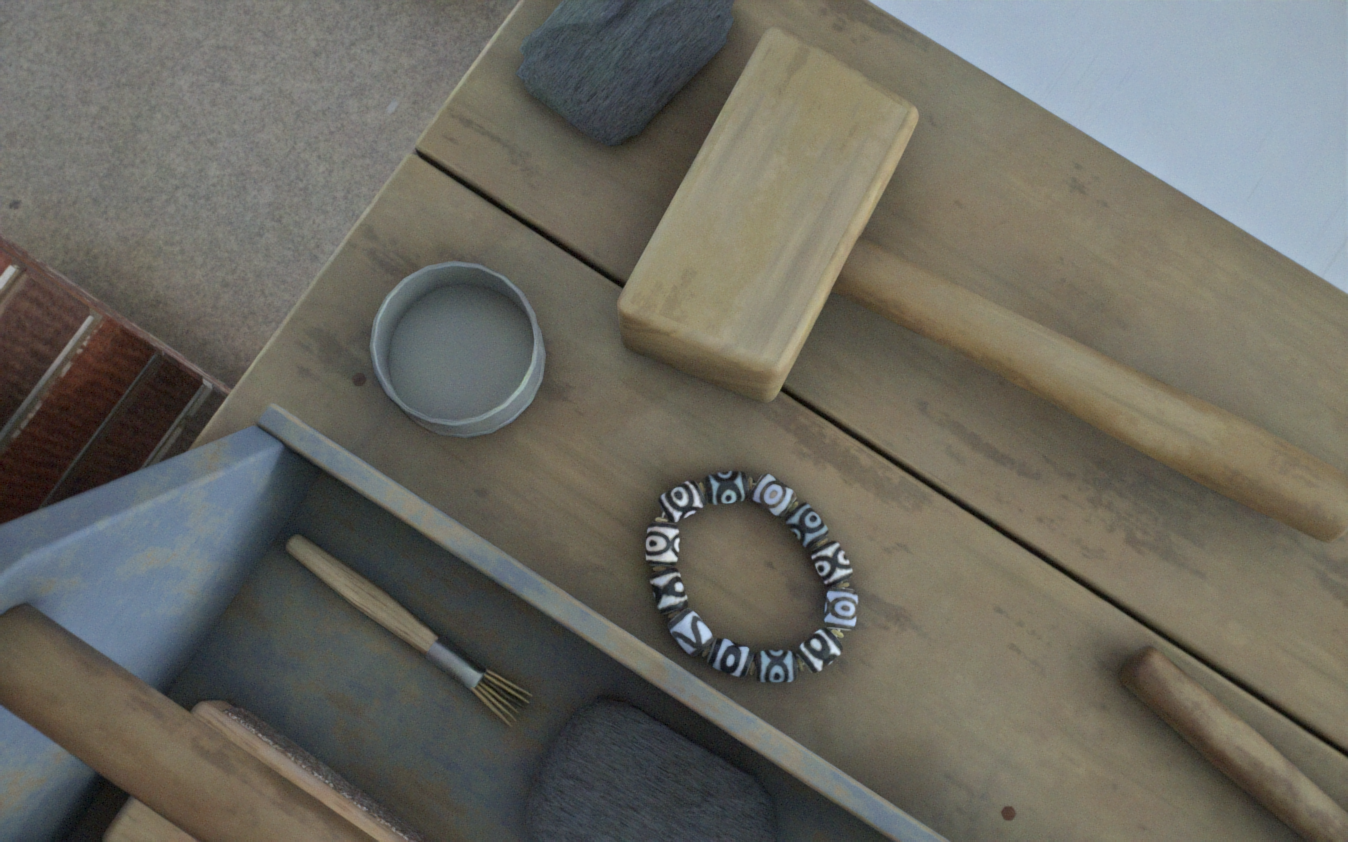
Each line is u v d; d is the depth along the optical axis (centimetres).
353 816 50.7
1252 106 114.9
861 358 57.4
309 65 140.2
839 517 56.3
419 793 53.4
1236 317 57.8
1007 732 54.9
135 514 41.3
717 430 56.9
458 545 49.1
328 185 138.0
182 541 46.0
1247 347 57.5
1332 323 57.7
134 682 37.3
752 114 52.9
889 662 55.3
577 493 56.4
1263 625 55.6
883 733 54.8
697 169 52.6
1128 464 56.7
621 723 51.8
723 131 52.8
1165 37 115.9
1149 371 57.4
